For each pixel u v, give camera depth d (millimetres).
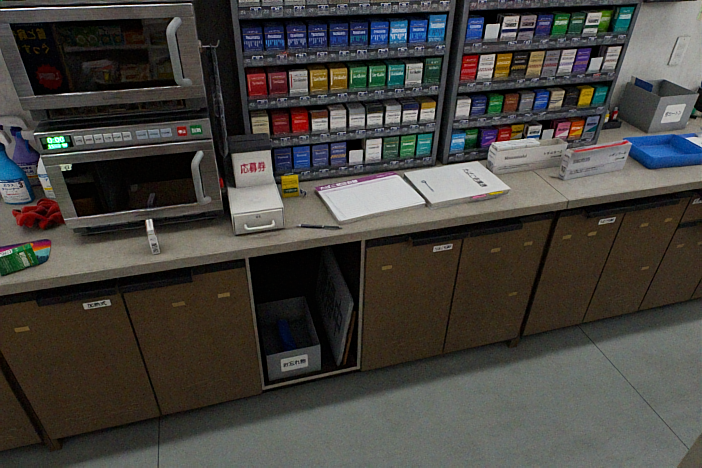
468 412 1917
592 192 1744
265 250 1457
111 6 1123
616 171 1877
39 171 1567
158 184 1401
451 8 1559
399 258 1674
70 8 1103
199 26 1659
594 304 2146
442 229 1658
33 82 1174
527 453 1784
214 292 1535
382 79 1630
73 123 1282
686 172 1884
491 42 1661
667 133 2180
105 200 1384
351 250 1760
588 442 1825
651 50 2227
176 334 1585
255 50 1468
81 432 1709
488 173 1788
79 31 1143
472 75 1714
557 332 2271
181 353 1636
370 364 1944
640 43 2190
